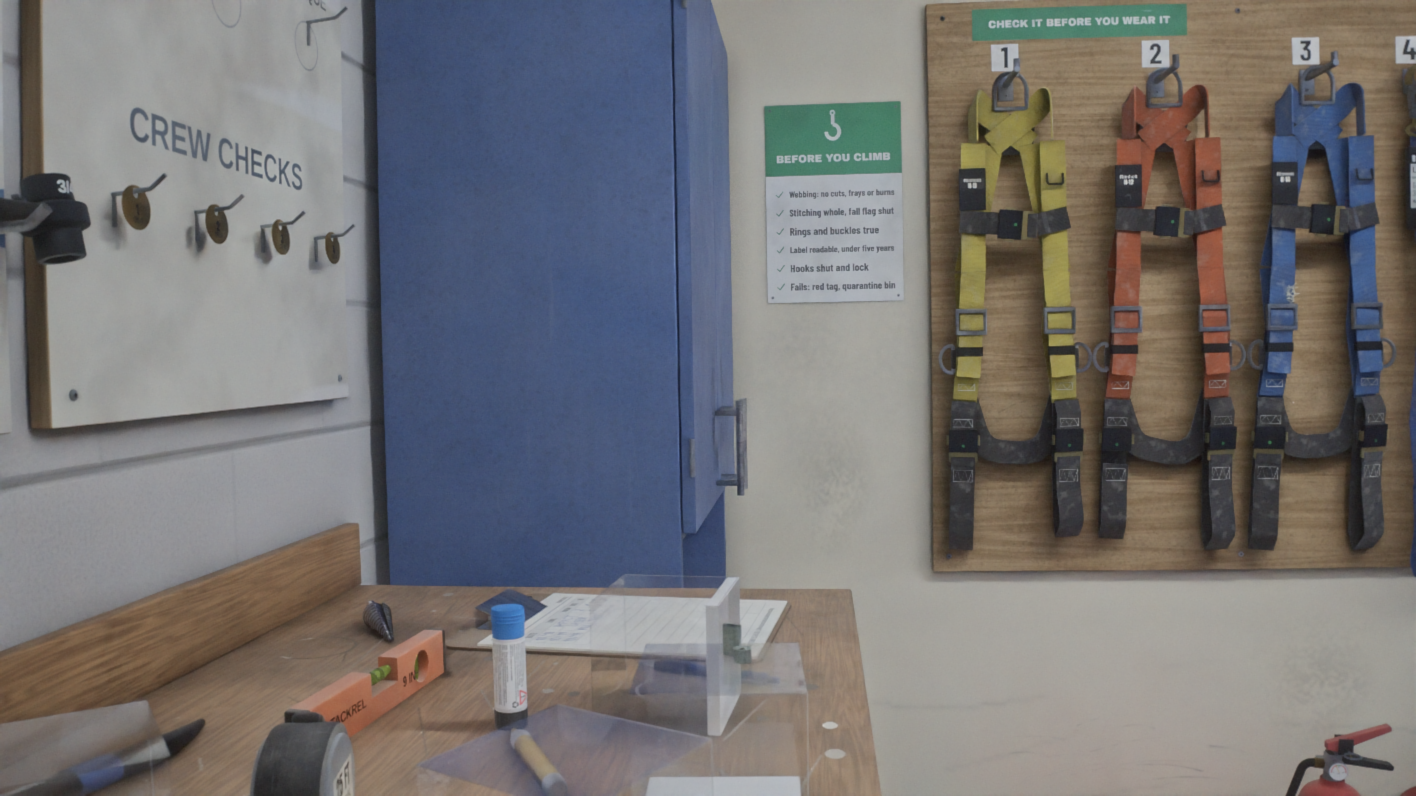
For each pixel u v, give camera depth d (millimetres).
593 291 1350
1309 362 1892
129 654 853
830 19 1971
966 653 1997
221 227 963
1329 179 1875
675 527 1352
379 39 1364
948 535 1972
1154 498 1931
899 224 1973
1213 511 1866
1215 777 1959
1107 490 1894
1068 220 1856
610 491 1359
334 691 766
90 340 813
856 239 1982
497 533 1376
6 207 667
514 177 1354
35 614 772
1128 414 1868
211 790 680
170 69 919
